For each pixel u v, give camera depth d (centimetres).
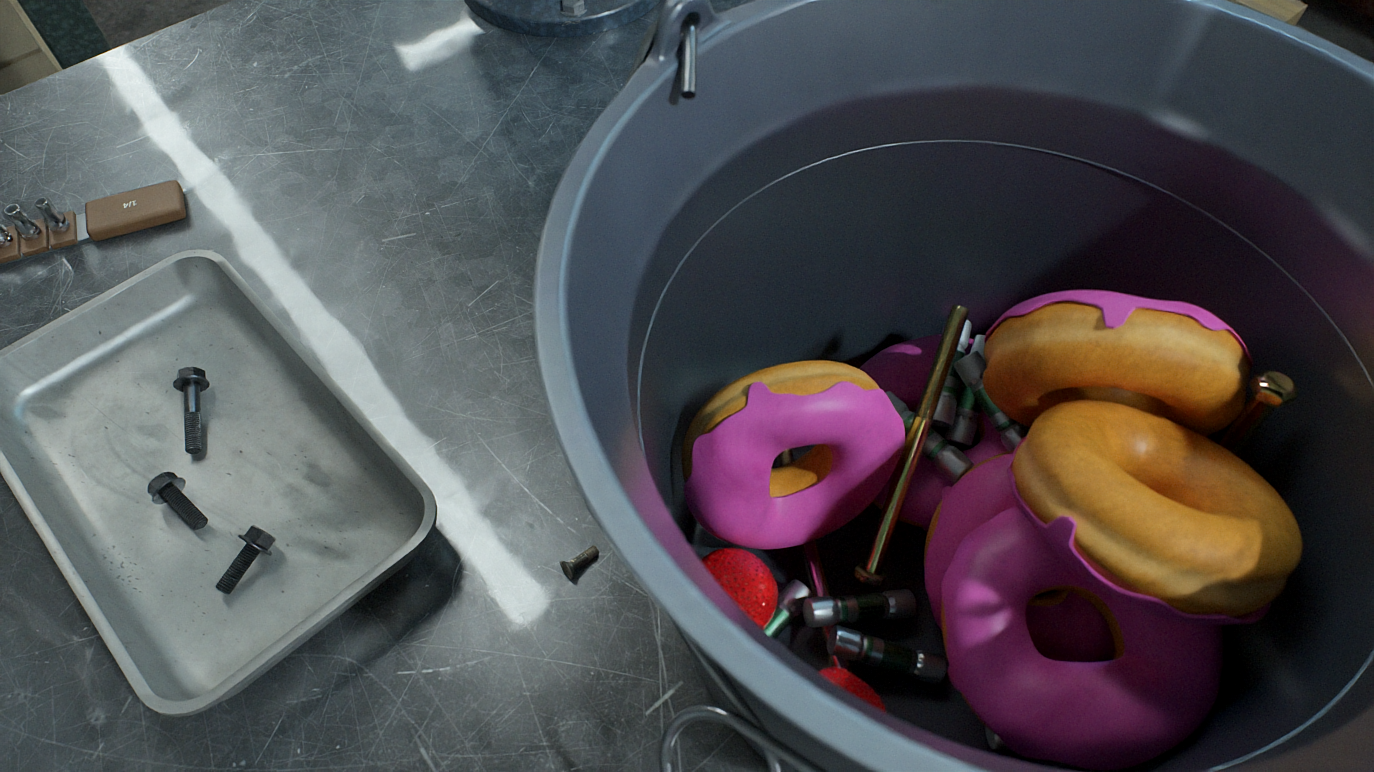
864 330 48.3
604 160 29.7
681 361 39.1
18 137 63.9
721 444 38.1
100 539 45.9
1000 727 34.4
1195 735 33.8
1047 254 42.6
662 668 43.5
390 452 45.6
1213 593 29.7
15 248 57.3
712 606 21.3
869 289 45.9
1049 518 32.0
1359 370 32.9
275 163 62.4
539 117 64.8
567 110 65.2
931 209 42.2
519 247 58.1
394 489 47.0
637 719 42.2
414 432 50.7
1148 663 33.8
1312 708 27.2
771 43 34.2
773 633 42.7
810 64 35.4
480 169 62.0
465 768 41.1
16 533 47.4
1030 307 36.4
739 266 40.0
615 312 29.7
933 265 44.9
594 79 67.0
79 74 67.6
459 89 66.5
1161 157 36.9
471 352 53.6
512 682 43.1
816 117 36.8
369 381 52.5
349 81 67.0
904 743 19.6
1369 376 32.5
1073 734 33.4
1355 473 32.7
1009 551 35.8
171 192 59.4
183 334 53.0
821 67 35.6
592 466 23.3
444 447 50.1
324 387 48.1
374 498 47.2
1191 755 31.6
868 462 40.0
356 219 59.5
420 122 64.6
